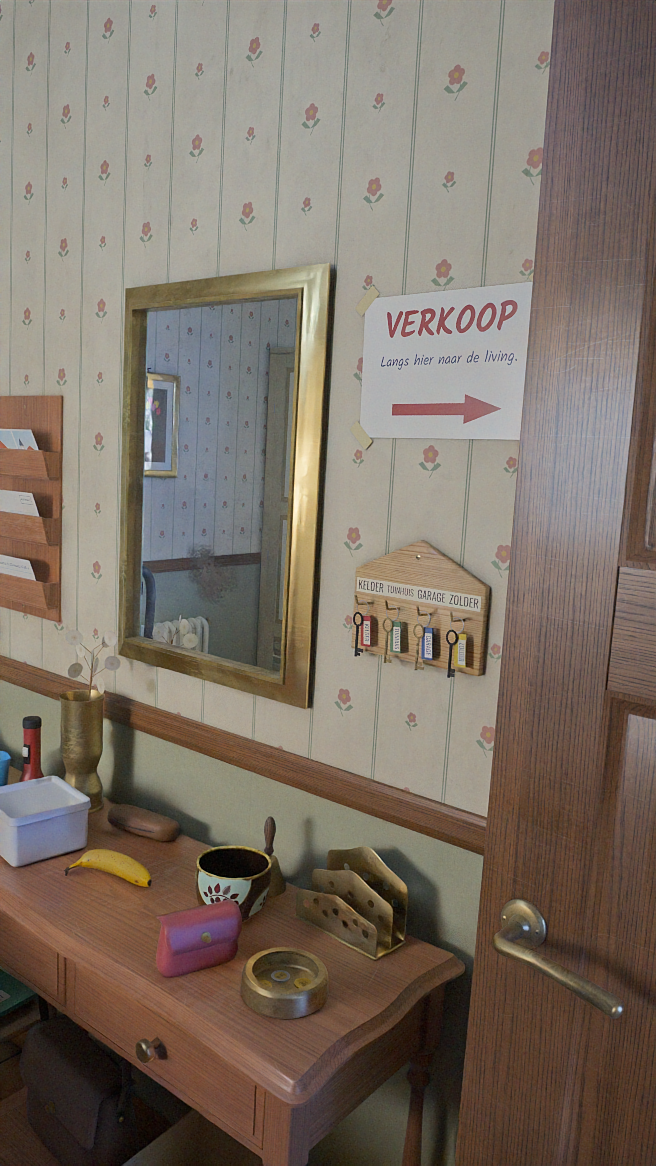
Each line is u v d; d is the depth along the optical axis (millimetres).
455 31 1199
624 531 803
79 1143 1533
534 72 1134
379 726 1384
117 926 1311
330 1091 1107
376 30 1279
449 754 1306
